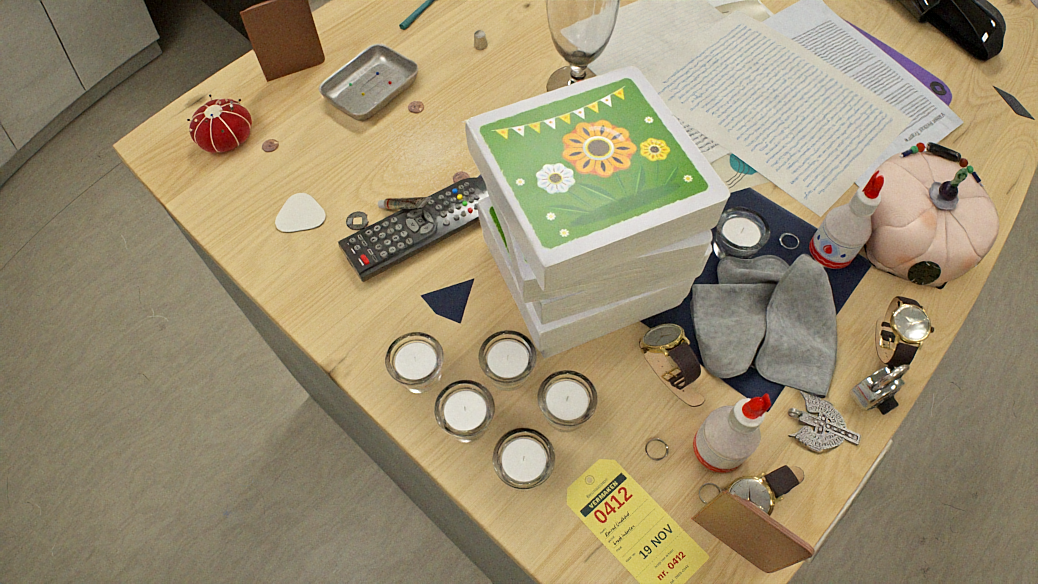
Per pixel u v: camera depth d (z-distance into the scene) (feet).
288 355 3.640
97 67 6.433
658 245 1.792
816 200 2.523
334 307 2.311
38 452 4.989
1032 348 5.426
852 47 2.919
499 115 1.875
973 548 4.612
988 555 4.567
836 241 2.247
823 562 4.649
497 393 2.158
